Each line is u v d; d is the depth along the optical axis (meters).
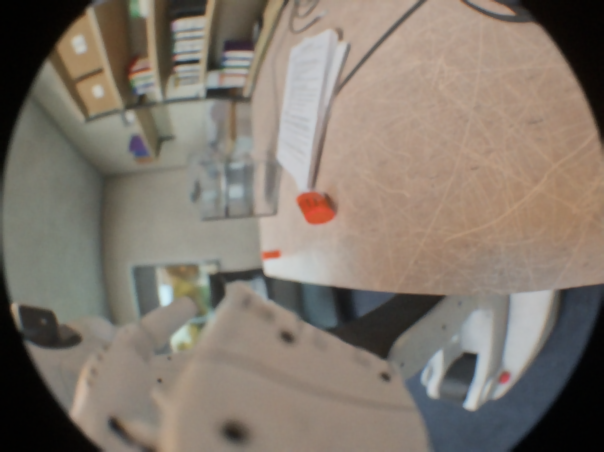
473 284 0.145
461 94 0.133
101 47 0.342
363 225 0.295
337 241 0.362
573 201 0.053
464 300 0.315
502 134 0.107
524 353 0.248
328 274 0.398
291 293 2.608
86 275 1.414
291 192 0.550
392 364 0.080
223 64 0.893
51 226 0.838
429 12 0.119
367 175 0.278
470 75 0.116
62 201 1.029
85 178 1.484
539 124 0.070
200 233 2.454
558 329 0.279
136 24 0.482
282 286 2.586
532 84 0.062
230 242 2.568
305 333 0.072
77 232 1.327
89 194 1.612
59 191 0.964
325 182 0.385
